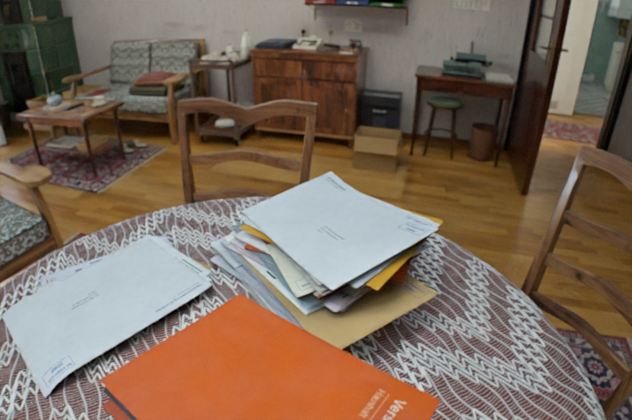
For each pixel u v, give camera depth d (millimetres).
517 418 554
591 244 2326
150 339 689
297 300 686
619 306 836
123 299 739
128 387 436
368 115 3560
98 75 4505
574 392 583
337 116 3451
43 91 4139
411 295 691
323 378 486
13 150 3619
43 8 3941
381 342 697
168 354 493
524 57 3201
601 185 3053
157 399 428
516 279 2055
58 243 1863
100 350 629
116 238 957
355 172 3169
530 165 2757
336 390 470
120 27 4124
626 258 2192
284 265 710
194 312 751
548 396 584
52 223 1820
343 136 3522
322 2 3142
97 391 585
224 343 524
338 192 879
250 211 843
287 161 1213
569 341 1659
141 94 3627
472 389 605
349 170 3199
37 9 3873
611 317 1780
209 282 789
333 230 755
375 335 709
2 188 2906
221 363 491
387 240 705
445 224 2527
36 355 615
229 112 1210
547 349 665
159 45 3907
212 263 885
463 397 593
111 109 3039
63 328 664
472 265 875
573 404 562
